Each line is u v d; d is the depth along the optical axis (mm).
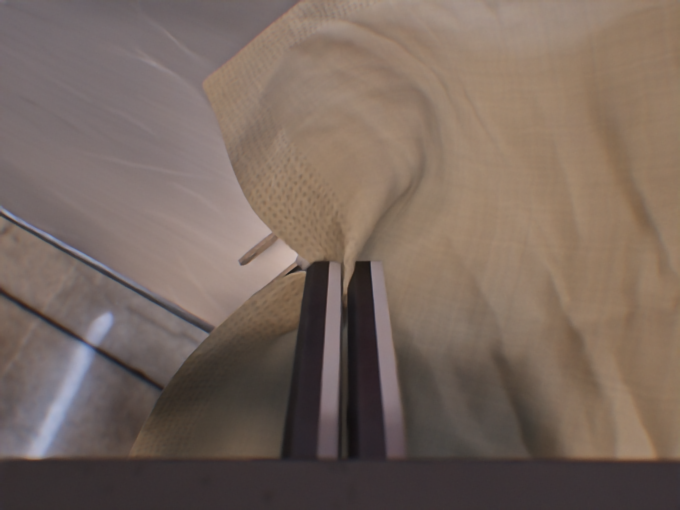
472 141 158
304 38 164
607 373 135
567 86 154
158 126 182
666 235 132
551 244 153
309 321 93
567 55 154
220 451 158
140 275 178
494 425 148
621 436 130
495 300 155
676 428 123
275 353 157
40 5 195
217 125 178
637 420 128
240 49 179
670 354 127
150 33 186
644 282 134
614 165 145
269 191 126
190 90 181
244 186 135
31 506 51
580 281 146
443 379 155
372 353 85
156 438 135
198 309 173
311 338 89
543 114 157
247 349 134
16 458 56
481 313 155
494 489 52
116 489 53
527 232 156
